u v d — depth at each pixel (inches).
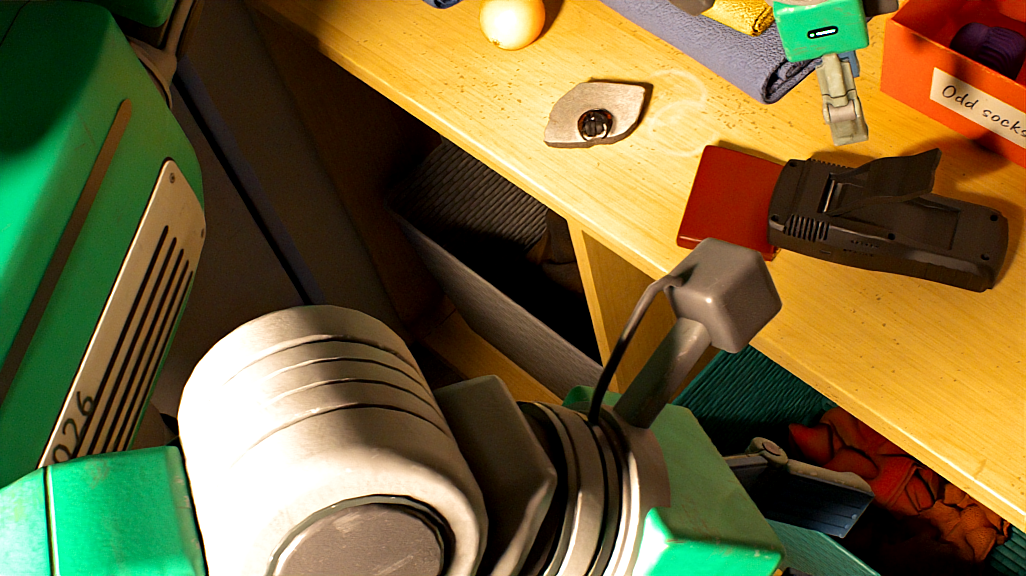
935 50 39.46
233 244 68.79
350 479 11.62
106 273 33.54
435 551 12.34
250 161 62.03
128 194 34.31
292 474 11.52
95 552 12.10
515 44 46.03
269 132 61.91
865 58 44.00
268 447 11.90
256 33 57.78
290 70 59.43
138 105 34.64
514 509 13.05
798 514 18.19
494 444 13.64
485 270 77.51
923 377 36.95
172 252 36.58
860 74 43.64
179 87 61.21
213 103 58.25
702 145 43.17
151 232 35.43
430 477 11.96
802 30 30.10
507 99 45.95
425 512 12.12
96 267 33.06
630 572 13.83
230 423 12.48
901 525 63.96
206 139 63.17
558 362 65.84
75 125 31.68
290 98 61.70
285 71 59.22
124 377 34.59
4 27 33.78
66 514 12.59
